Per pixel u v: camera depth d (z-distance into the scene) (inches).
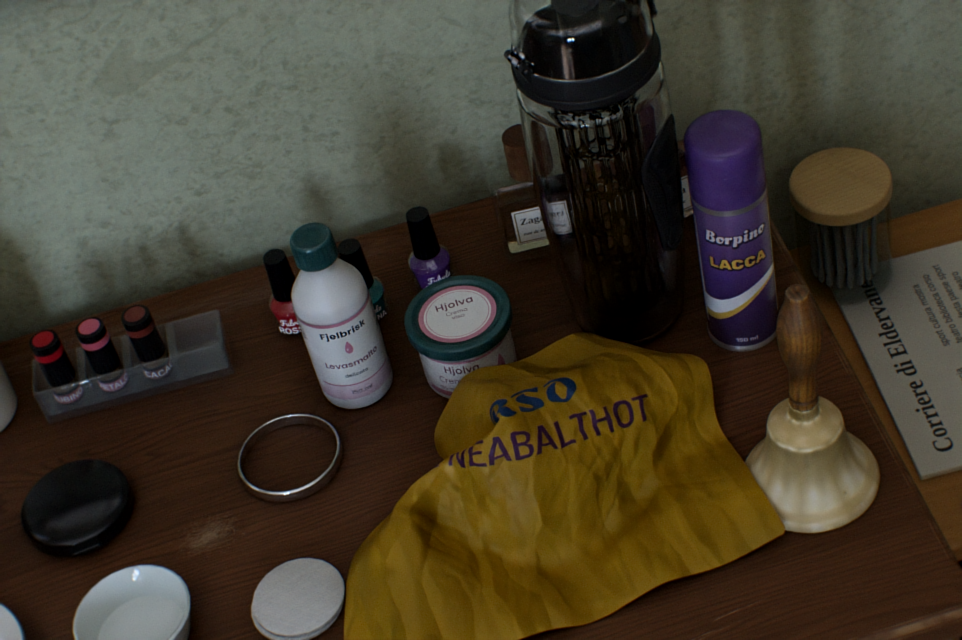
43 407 51.30
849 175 54.42
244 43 49.59
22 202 51.30
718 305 47.35
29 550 47.76
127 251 53.26
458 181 54.40
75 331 53.22
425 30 50.66
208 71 49.90
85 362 52.25
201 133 51.17
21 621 46.19
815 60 54.52
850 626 41.91
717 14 52.59
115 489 47.84
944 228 57.84
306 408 49.53
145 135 50.79
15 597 46.76
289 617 44.43
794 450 43.04
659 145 44.46
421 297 48.68
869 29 54.23
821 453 43.04
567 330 49.84
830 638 41.78
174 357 51.76
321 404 49.53
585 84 42.46
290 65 50.39
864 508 43.94
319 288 46.49
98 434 50.21
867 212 53.52
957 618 41.75
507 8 50.81
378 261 53.03
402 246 53.29
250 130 51.49
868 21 54.02
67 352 52.66
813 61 54.53
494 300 48.22
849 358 54.83
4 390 50.57
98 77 49.23
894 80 55.74
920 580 42.43
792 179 54.74
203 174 52.10
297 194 53.34
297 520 46.89
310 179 53.09
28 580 47.07
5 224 51.66
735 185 44.28
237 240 53.93
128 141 50.79
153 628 45.12
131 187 51.82
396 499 46.80
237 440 49.16
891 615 41.92
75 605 46.24
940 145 57.92
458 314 48.07
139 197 52.11
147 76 49.56
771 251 46.64
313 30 49.82
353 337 47.34
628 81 42.75
